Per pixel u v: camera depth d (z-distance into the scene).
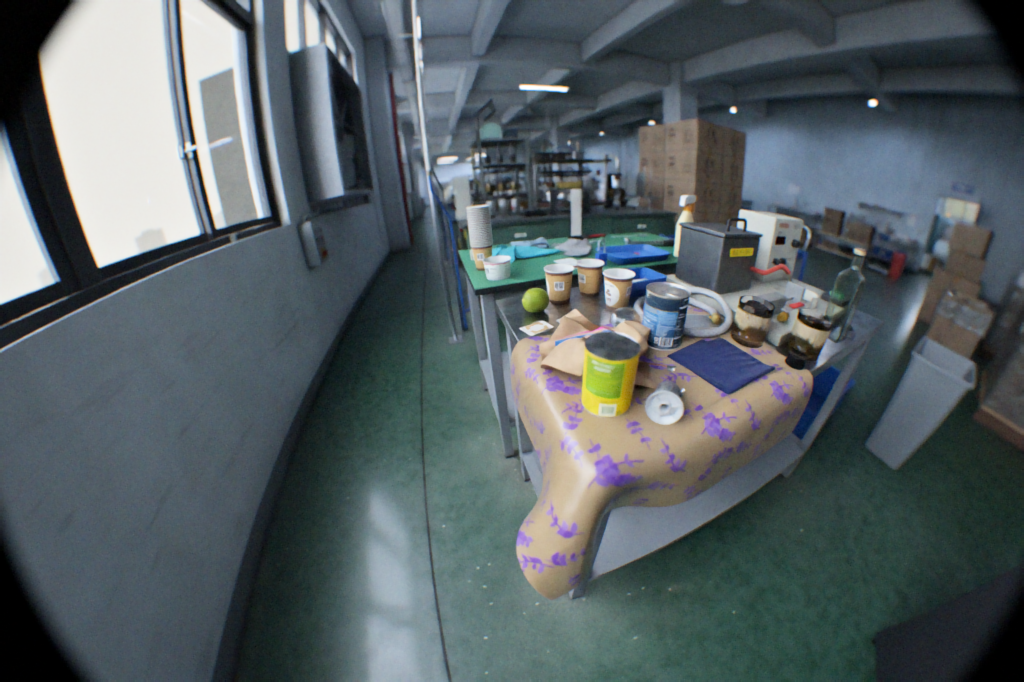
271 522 0.927
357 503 1.075
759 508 0.905
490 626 0.681
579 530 0.331
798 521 0.802
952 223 4.823
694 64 4.876
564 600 0.748
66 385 0.256
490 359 1.035
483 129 2.501
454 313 2.762
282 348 1.428
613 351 0.384
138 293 0.506
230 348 0.971
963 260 1.411
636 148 13.806
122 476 0.357
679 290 0.541
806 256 1.391
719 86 5.942
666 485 0.380
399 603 0.729
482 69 6.207
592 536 0.344
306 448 1.334
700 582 0.722
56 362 0.237
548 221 2.557
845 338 0.535
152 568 0.338
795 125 5.942
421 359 2.086
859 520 0.698
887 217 4.323
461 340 2.285
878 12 1.316
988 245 1.150
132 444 0.416
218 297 0.920
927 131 2.657
